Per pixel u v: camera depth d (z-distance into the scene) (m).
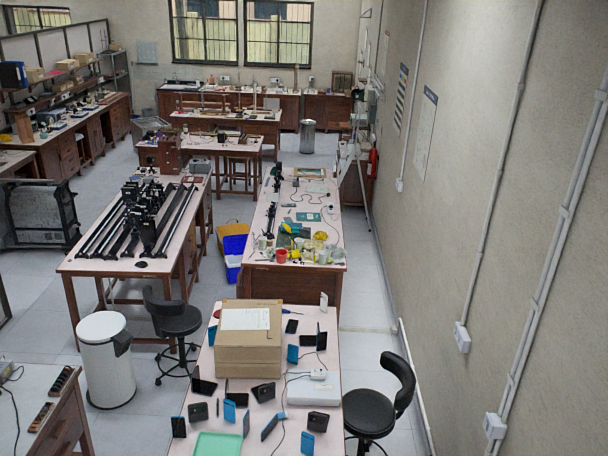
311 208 5.086
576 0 1.788
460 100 3.110
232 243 5.410
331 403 2.709
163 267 3.950
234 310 3.071
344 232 6.531
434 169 3.662
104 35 10.235
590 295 1.613
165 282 3.956
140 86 10.923
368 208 7.086
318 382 2.795
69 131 7.538
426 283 3.733
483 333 2.531
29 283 5.195
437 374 3.324
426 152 3.921
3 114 6.986
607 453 1.486
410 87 4.692
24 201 5.415
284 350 3.116
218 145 7.144
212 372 2.919
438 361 3.315
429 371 3.528
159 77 10.811
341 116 10.592
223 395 2.761
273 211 4.814
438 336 3.344
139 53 10.589
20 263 5.543
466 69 3.020
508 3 2.415
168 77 10.804
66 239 5.630
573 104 1.774
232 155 7.029
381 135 6.390
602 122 1.573
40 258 5.655
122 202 4.921
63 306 4.860
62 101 8.625
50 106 8.193
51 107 8.228
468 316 2.769
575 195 1.694
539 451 1.897
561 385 1.763
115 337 3.467
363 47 9.226
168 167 5.740
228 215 6.868
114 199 5.106
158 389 3.931
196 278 5.301
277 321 2.990
